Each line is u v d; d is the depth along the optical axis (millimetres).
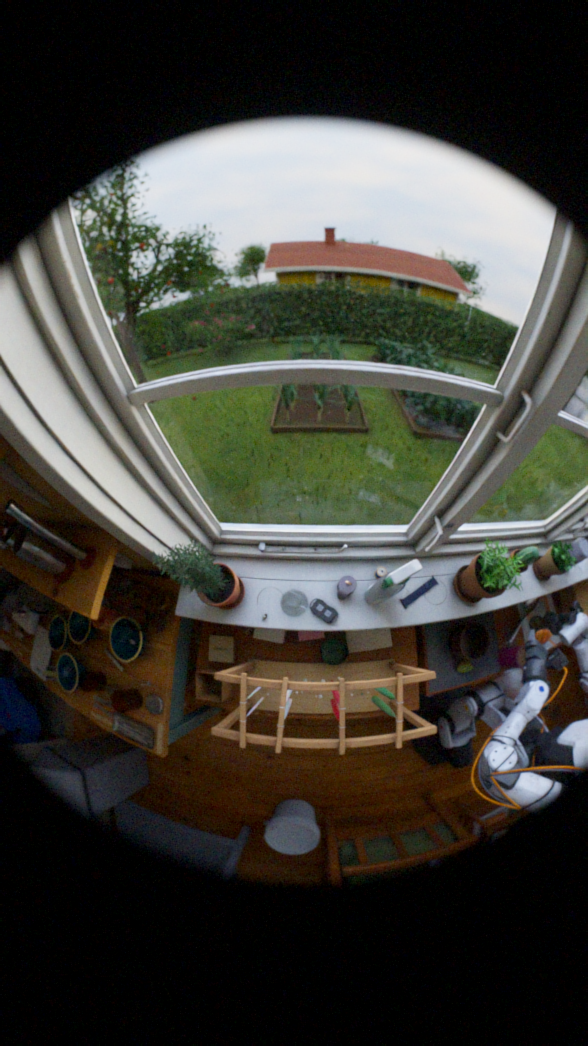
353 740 280
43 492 267
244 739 275
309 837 348
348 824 473
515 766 144
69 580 302
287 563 621
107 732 724
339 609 543
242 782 690
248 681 356
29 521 195
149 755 703
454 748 582
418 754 761
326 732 928
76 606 274
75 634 462
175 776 641
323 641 637
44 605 474
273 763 794
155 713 391
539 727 281
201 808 505
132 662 481
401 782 648
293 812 500
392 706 468
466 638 631
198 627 955
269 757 820
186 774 669
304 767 779
